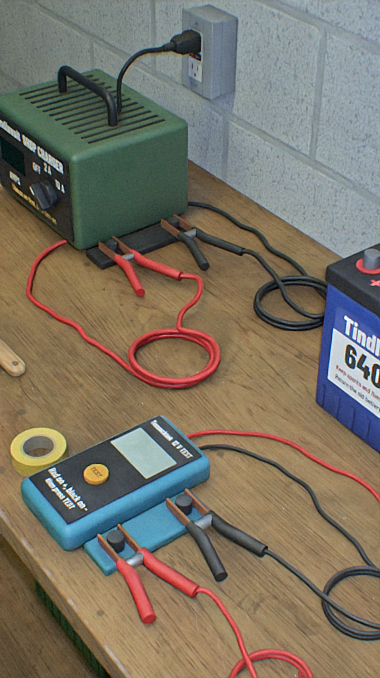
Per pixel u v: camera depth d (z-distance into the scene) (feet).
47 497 3.438
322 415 3.970
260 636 3.145
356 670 3.052
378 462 3.763
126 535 3.356
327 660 3.078
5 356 4.162
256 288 4.670
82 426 3.908
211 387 4.101
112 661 3.090
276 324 4.413
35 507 3.459
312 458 3.759
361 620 3.136
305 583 3.239
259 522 3.521
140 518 3.479
